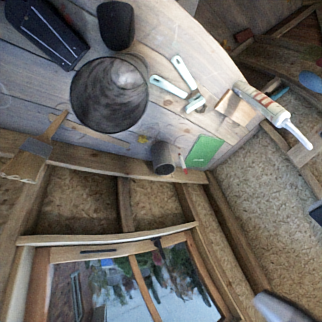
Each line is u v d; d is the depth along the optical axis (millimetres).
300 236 391
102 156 312
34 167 67
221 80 313
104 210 282
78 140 233
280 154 536
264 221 525
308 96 416
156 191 504
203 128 462
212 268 359
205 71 272
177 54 205
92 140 267
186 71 240
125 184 349
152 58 189
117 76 180
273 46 594
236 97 368
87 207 238
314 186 363
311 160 430
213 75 290
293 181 475
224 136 551
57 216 143
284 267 385
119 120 144
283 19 514
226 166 734
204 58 237
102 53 119
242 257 510
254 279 408
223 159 728
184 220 507
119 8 62
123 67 171
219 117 442
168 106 322
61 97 122
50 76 78
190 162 591
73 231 162
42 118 113
